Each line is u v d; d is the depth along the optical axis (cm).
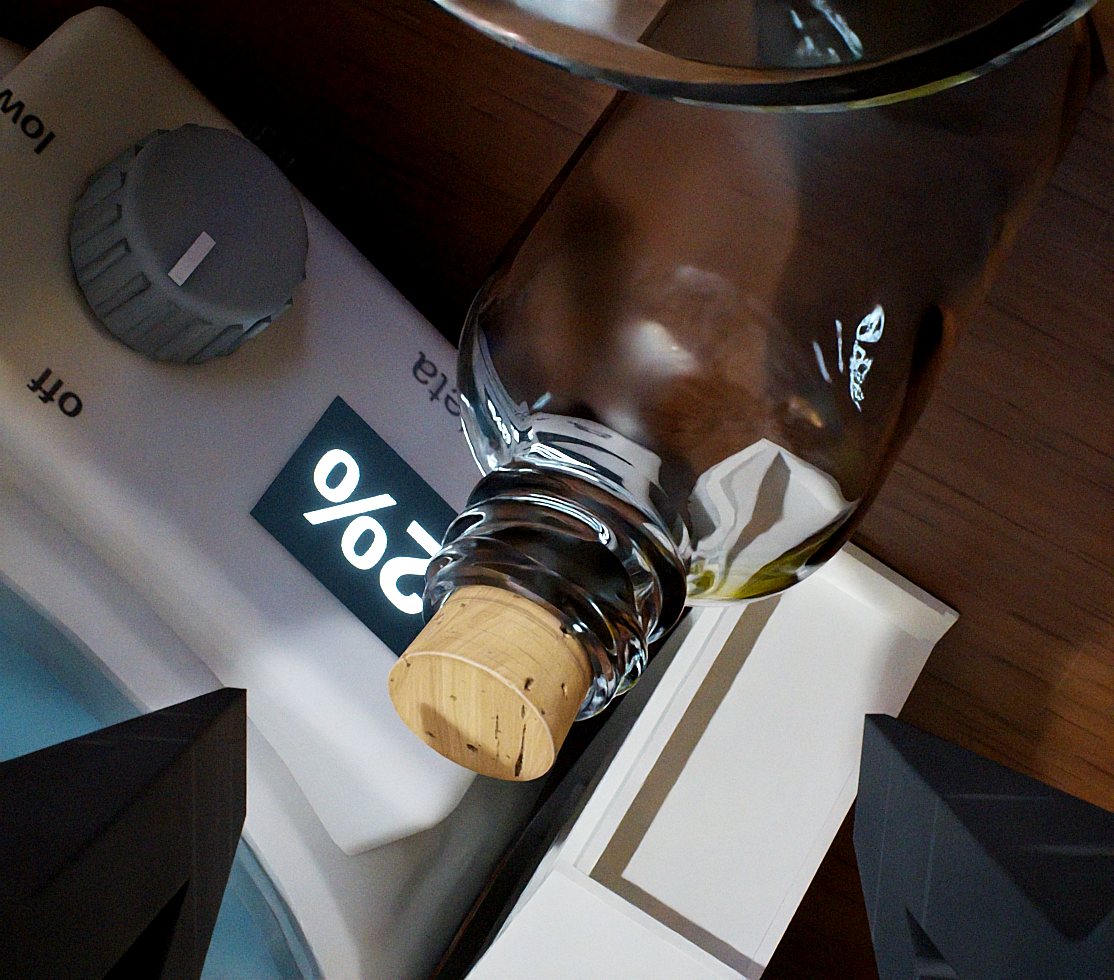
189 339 31.0
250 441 32.1
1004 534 34.3
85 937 16.6
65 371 30.9
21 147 31.4
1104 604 34.3
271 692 31.8
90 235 30.9
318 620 32.0
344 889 33.8
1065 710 36.0
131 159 30.9
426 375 33.8
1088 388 31.9
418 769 32.2
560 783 42.3
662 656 38.8
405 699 23.5
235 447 32.0
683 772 34.0
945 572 35.3
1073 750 36.5
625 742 34.0
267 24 34.0
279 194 31.6
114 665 31.5
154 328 31.0
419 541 33.0
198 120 32.9
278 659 31.6
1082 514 33.4
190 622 31.6
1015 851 17.1
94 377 31.1
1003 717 36.7
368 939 34.6
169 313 30.6
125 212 30.4
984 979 17.1
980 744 37.3
